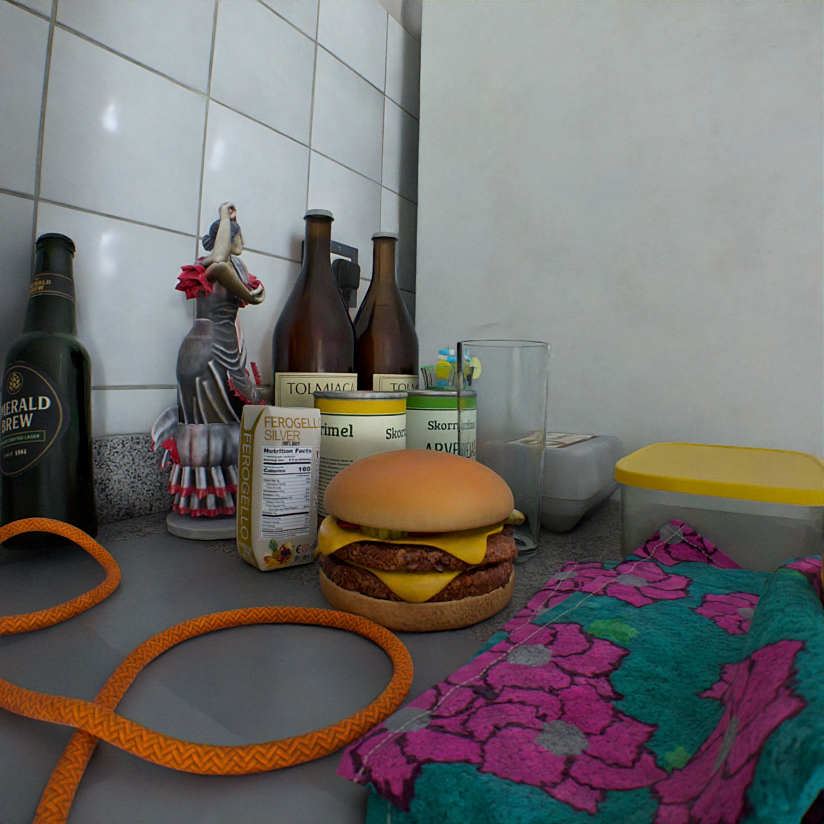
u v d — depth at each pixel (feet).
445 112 2.103
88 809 0.366
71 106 1.137
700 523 1.325
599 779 0.367
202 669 0.603
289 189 1.830
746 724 0.291
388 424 1.188
